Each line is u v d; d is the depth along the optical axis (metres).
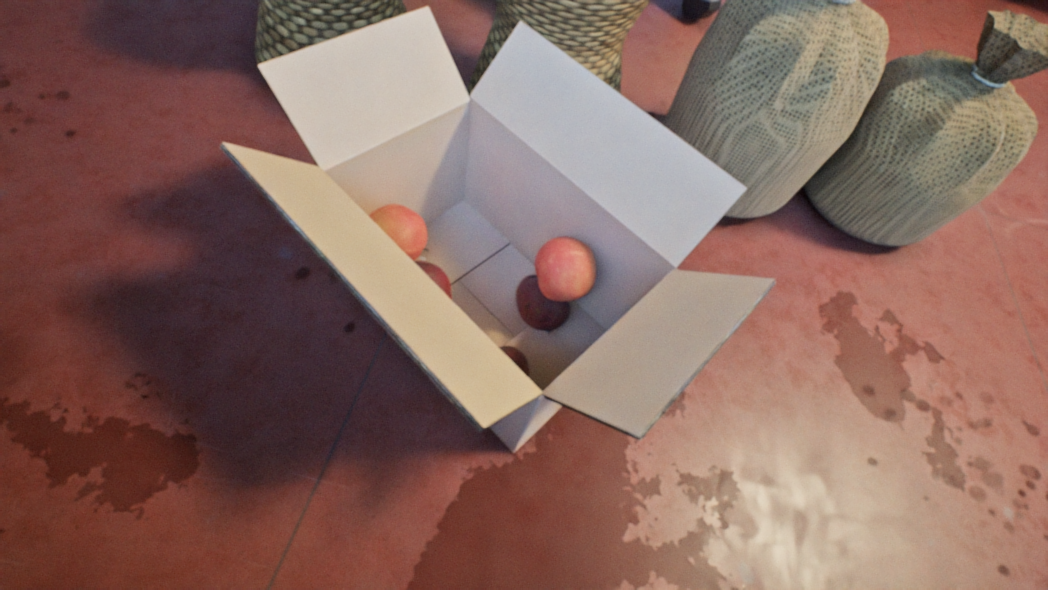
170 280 0.672
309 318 0.677
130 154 0.768
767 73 0.681
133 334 0.627
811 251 0.905
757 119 0.711
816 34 0.647
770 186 0.801
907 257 0.939
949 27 1.497
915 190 0.789
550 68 0.605
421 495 0.586
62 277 0.650
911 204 0.809
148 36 0.909
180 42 0.914
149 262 0.681
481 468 0.613
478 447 0.625
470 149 0.720
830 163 0.878
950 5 1.584
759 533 0.628
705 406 0.707
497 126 0.642
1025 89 1.371
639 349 0.456
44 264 0.655
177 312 0.651
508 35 0.773
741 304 0.454
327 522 0.556
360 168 0.590
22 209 0.690
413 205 0.722
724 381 0.734
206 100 0.851
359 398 0.633
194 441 0.576
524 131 0.620
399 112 0.595
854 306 0.853
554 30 0.714
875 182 0.817
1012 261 0.983
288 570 0.527
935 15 1.525
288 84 0.520
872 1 1.502
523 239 0.757
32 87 0.804
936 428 0.752
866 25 0.670
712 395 0.718
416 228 0.640
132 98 0.826
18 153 0.736
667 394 0.391
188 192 0.750
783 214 0.944
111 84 0.835
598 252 0.641
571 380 0.455
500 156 0.676
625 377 0.429
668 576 0.585
